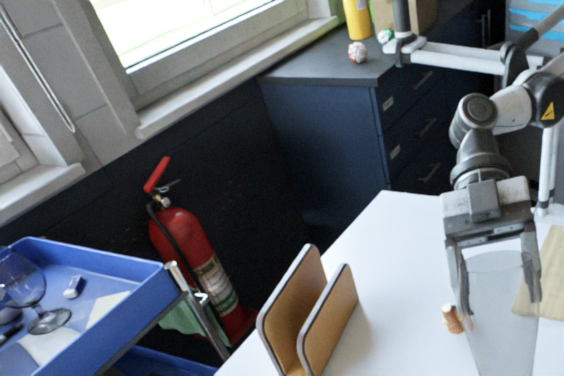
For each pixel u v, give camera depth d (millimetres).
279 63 1794
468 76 2311
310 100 1713
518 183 510
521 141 2464
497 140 2607
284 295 823
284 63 1787
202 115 1564
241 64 1682
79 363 852
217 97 1601
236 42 1708
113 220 1374
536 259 503
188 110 1480
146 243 1483
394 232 1156
